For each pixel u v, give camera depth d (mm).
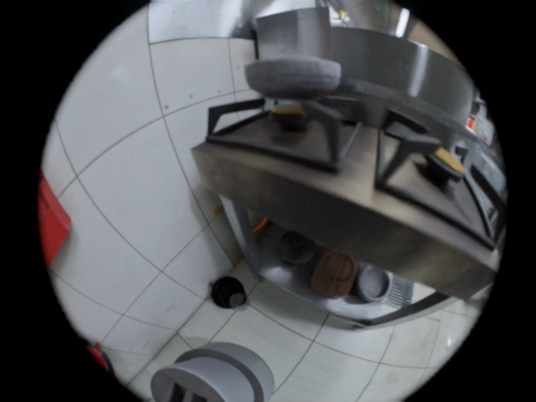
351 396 268
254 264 583
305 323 610
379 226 162
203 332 574
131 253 313
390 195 166
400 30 668
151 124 268
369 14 569
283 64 174
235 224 415
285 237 663
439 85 161
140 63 161
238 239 481
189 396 143
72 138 105
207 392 167
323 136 297
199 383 185
